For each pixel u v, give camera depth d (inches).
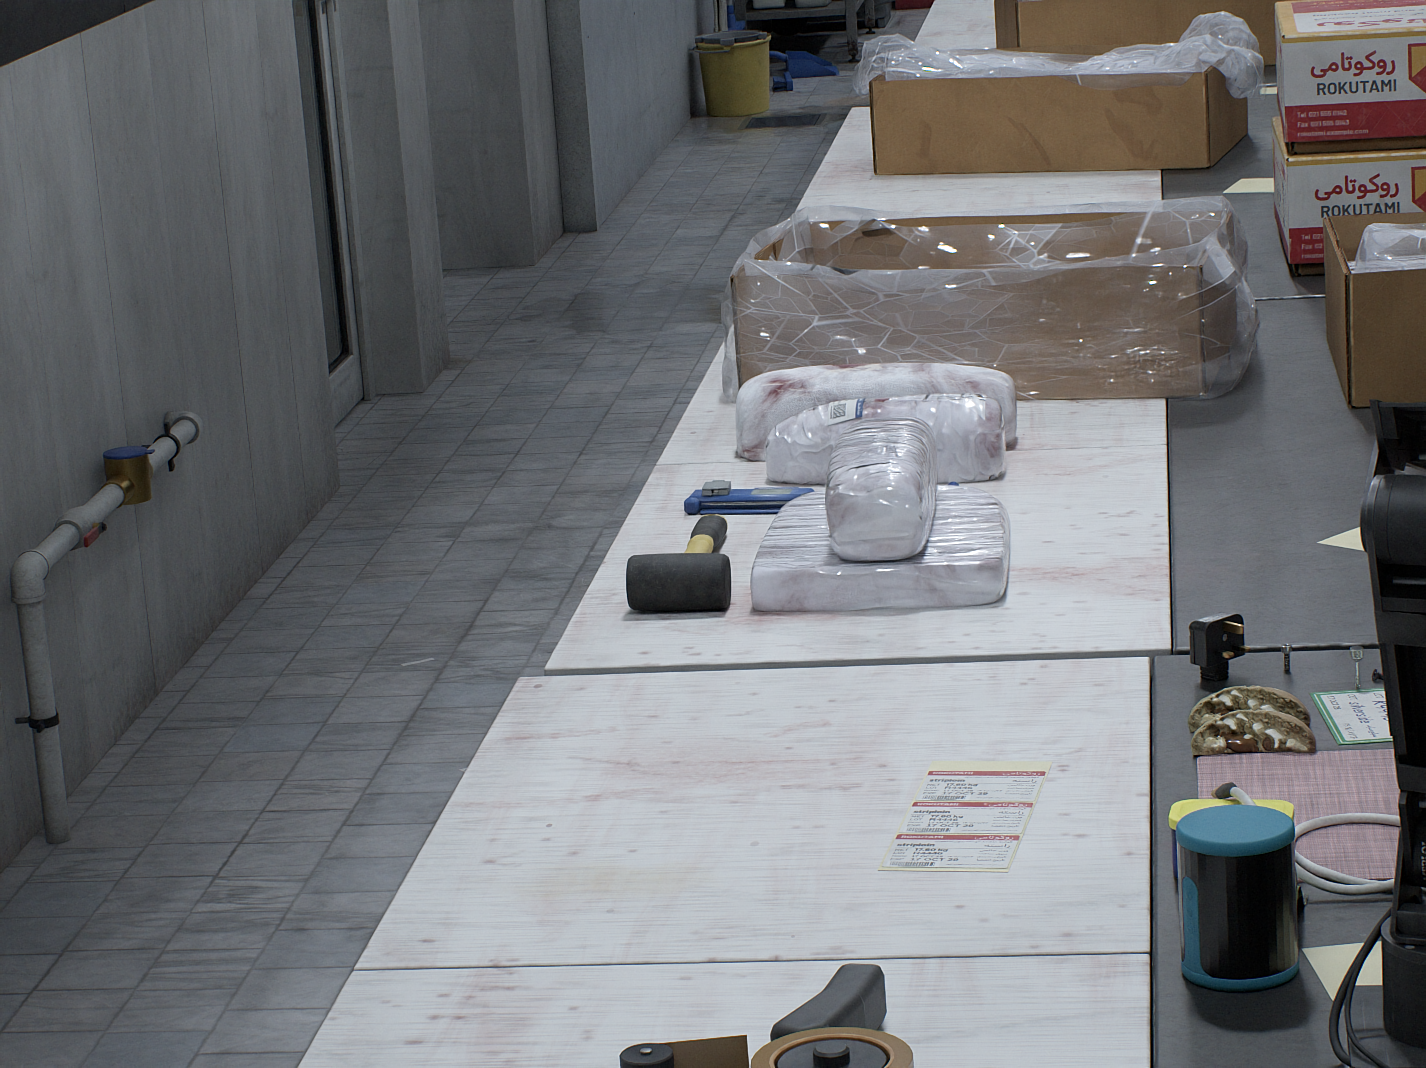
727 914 107.76
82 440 236.10
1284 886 98.72
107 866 216.82
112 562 241.69
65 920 208.15
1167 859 109.68
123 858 218.04
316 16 330.31
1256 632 132.22
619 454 312.59
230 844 219.16
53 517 229.38
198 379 264.62
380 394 343.96
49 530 228.48
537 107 411.06
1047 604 137.77
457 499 300.81
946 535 141.97
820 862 111.60
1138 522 148.66
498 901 110.25
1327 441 159.93
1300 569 140.03
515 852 114.50
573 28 419.31
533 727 127.20
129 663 244.69
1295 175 195.23
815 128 494.17
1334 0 207.57
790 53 556.90
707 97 513.22
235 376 275.03
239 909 207.88
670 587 139.38
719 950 104.94
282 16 293.79
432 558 282.49
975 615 137.01
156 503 252.53
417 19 346.84
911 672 130.41
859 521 138.13
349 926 203.88
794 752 122.37
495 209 404.75
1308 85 194.55
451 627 262.79
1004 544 140.82
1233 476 155.01
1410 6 202.34
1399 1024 93.44
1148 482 155.04
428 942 107.25
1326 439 160.30
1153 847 111.03
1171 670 128.42
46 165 230.73
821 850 112.65
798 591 139.05
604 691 130.81
